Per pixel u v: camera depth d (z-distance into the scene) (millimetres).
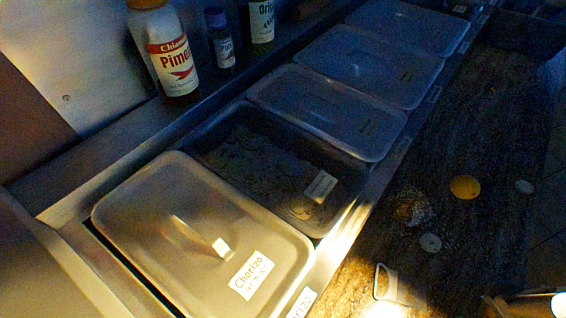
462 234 644
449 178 743
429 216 652
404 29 798
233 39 632
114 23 410
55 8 347
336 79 617
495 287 460
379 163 498
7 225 317
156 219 404
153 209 414
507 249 624
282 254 378
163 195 430
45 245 307
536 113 920
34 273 286
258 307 337
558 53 1164
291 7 752
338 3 808
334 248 399
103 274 367
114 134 462
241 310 334
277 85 609
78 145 445
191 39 537
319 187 447
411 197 651
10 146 383
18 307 267
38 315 263
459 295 561
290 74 636
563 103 2342
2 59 332
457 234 643
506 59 1125
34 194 388
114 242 373
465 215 675
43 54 360
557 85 1022
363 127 535
